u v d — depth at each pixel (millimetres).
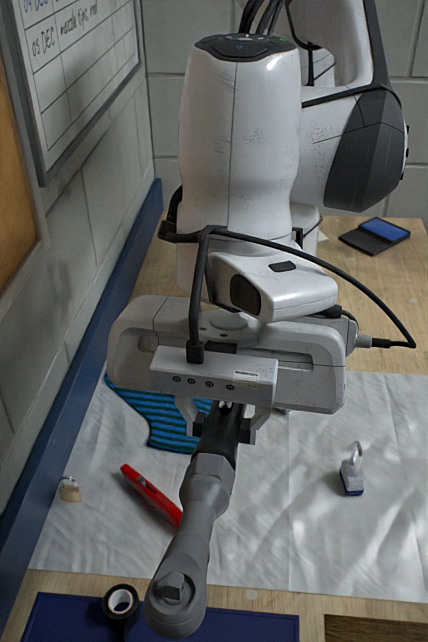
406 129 462
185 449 881
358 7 512
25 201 699
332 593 713
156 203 1454
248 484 843
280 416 949
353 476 812
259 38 386
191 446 883
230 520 796
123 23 1116
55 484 829
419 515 799
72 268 922
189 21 1291
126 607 701
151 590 359
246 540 771
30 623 687
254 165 380
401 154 452
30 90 711
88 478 854
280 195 403
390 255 1355
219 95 367
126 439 913
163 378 411
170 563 376
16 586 710
